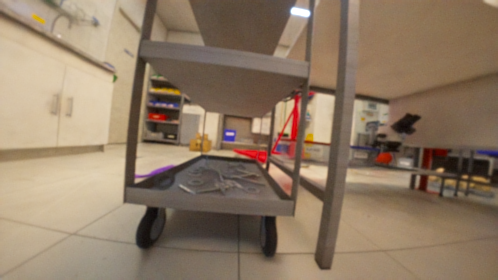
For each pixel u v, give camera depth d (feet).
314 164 2.308
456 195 2.965
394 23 1.280
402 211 2.001
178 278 0.774
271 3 1.379
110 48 5.267
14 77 1.906
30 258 0.665
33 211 1.053
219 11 1.538
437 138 2.275
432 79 2.092
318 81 2.857
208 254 0.984
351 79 0.907
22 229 0.839
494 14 0.925
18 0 1.995
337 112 0.959
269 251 0.923
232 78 1.098
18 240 0.747
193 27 8.868
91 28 4.363
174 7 7.370
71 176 1.960
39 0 2.814
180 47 0.878
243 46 2.144
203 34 1.947
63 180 1.782
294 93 5.985
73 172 2.130
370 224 1.592
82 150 3.475
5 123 1.867
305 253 1.089
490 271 0.854
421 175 3.366
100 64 3.504
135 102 0.897
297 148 1.027
